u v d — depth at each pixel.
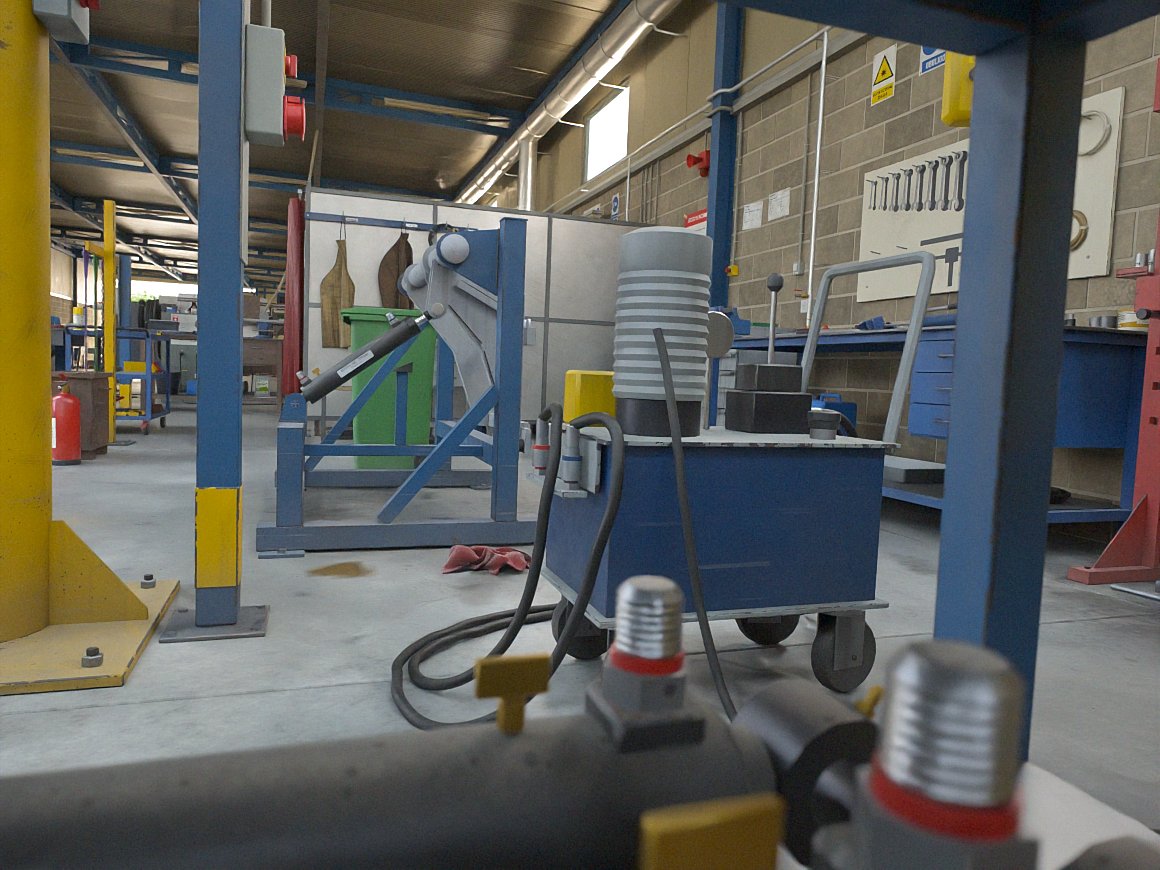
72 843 0.212
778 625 1.881
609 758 0.266
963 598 0.447
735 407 1.746
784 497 1.497
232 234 1.782
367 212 6.769
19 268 1.623
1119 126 3.296
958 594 0.450
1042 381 0.430
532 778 0.254
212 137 1.753
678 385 1.473
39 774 0.234
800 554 1.519
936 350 3.216
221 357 1.794
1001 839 0.140
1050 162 0.419
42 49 1.661
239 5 1.750
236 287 1.793
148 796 0.225
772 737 0.302
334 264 6.715
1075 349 3.026
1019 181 0.416
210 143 1.753
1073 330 2.943
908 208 4.451
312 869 0.224
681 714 0.274
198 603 1.820
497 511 2.813
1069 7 0.390
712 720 0.289
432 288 2.899
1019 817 0.143
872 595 1.583
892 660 0.153
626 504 1.392
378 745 0.256
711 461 1.440
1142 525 2.725
